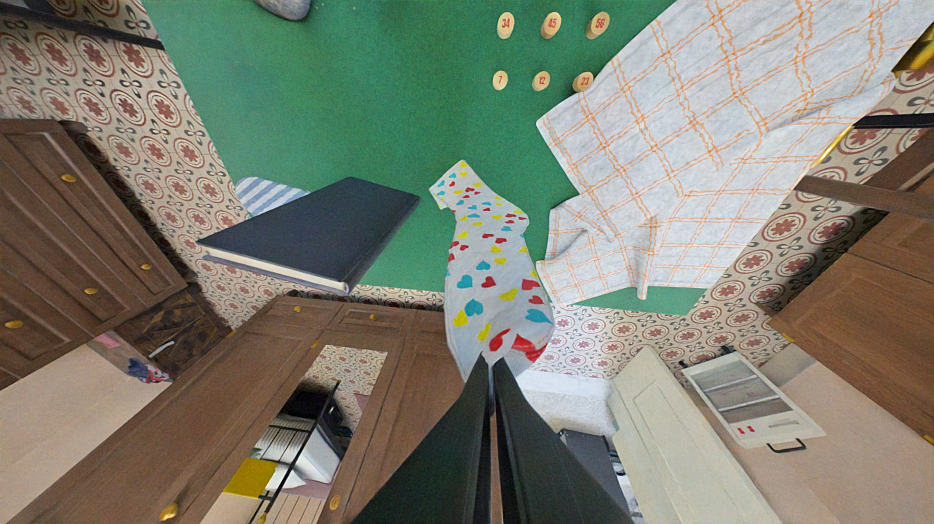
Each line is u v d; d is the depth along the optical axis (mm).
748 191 273
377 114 276
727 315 1288
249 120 296
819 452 1210
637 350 1521
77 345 1119
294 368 1054
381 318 1330
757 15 191
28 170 965
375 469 760
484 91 252
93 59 956
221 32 250
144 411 887
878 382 818
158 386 1590
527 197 309
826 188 411
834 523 1125
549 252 348
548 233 334
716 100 232
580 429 2189
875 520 1034
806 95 214
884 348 810
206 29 250
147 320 1431
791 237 1023
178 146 1119
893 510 994
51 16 622
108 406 1475
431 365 1086
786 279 1133
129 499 687
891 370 794
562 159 278
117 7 854
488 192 258
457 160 294
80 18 885
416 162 301
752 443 1174
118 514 661
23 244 968
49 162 1011
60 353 1074
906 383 765
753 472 1283
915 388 749
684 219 299
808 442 1251
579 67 233
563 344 1572
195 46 260
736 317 1289
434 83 253
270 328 1245
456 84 252
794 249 1050
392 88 260
